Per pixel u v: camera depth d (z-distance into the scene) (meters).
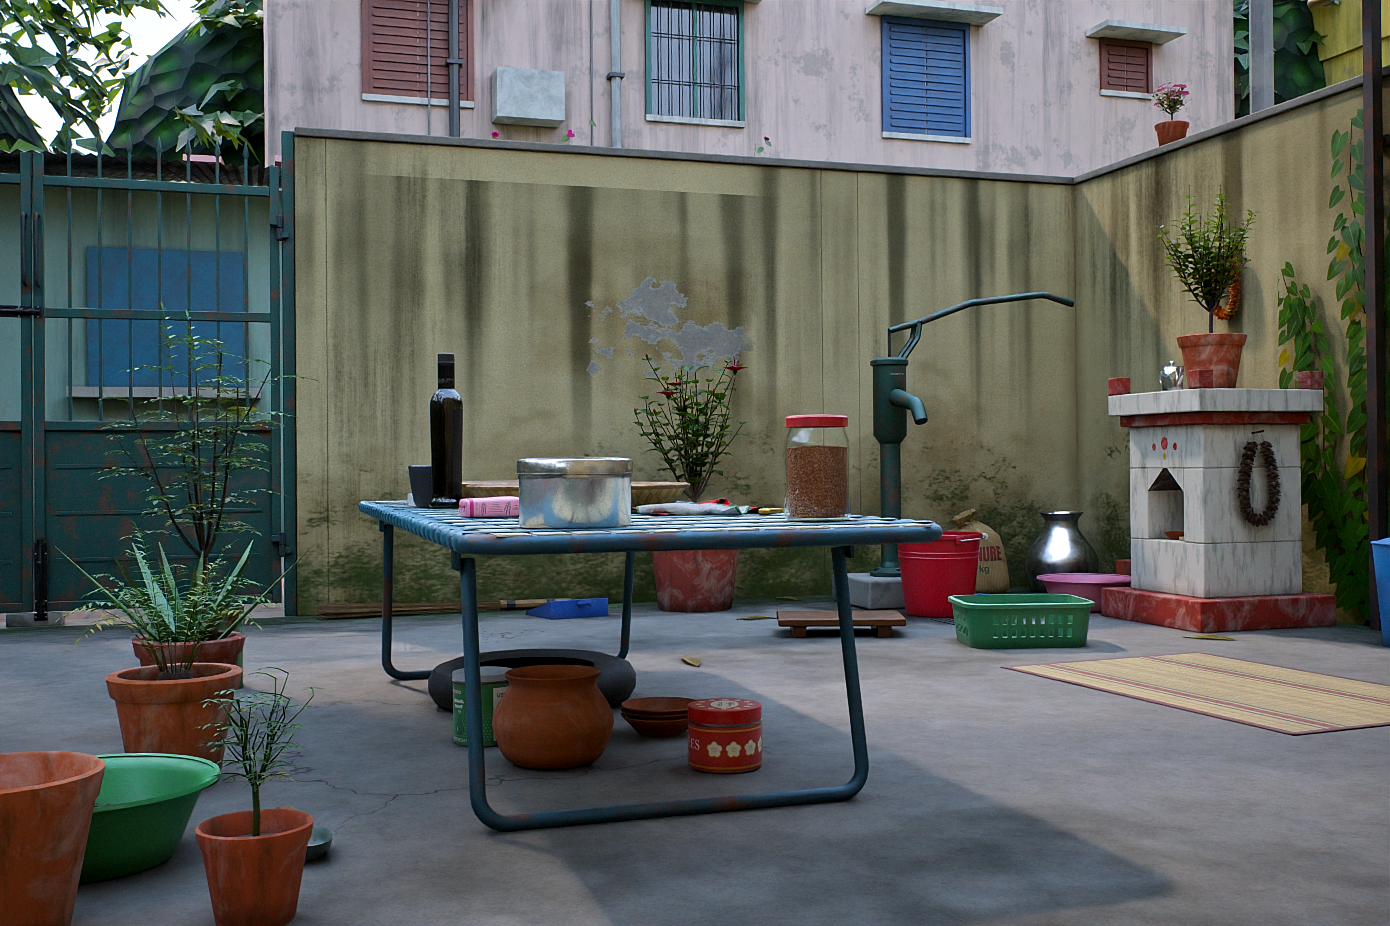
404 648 3.693
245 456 4.499
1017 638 3.580
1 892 1.359
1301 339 4.213
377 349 4.599
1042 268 5.391
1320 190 4.183
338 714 2.715
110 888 1.600
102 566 4.363
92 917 1.497
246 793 2.062
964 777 2.125
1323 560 4.180
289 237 4.530
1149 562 4.189
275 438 4.517
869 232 5.163
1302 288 4.257
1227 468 3.976
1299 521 4.052
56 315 4.317
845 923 1.456
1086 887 1.571
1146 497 4.201
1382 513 3.893
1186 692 2.869
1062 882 1.591
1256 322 4.454
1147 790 2.031
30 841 1.367
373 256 4.598
